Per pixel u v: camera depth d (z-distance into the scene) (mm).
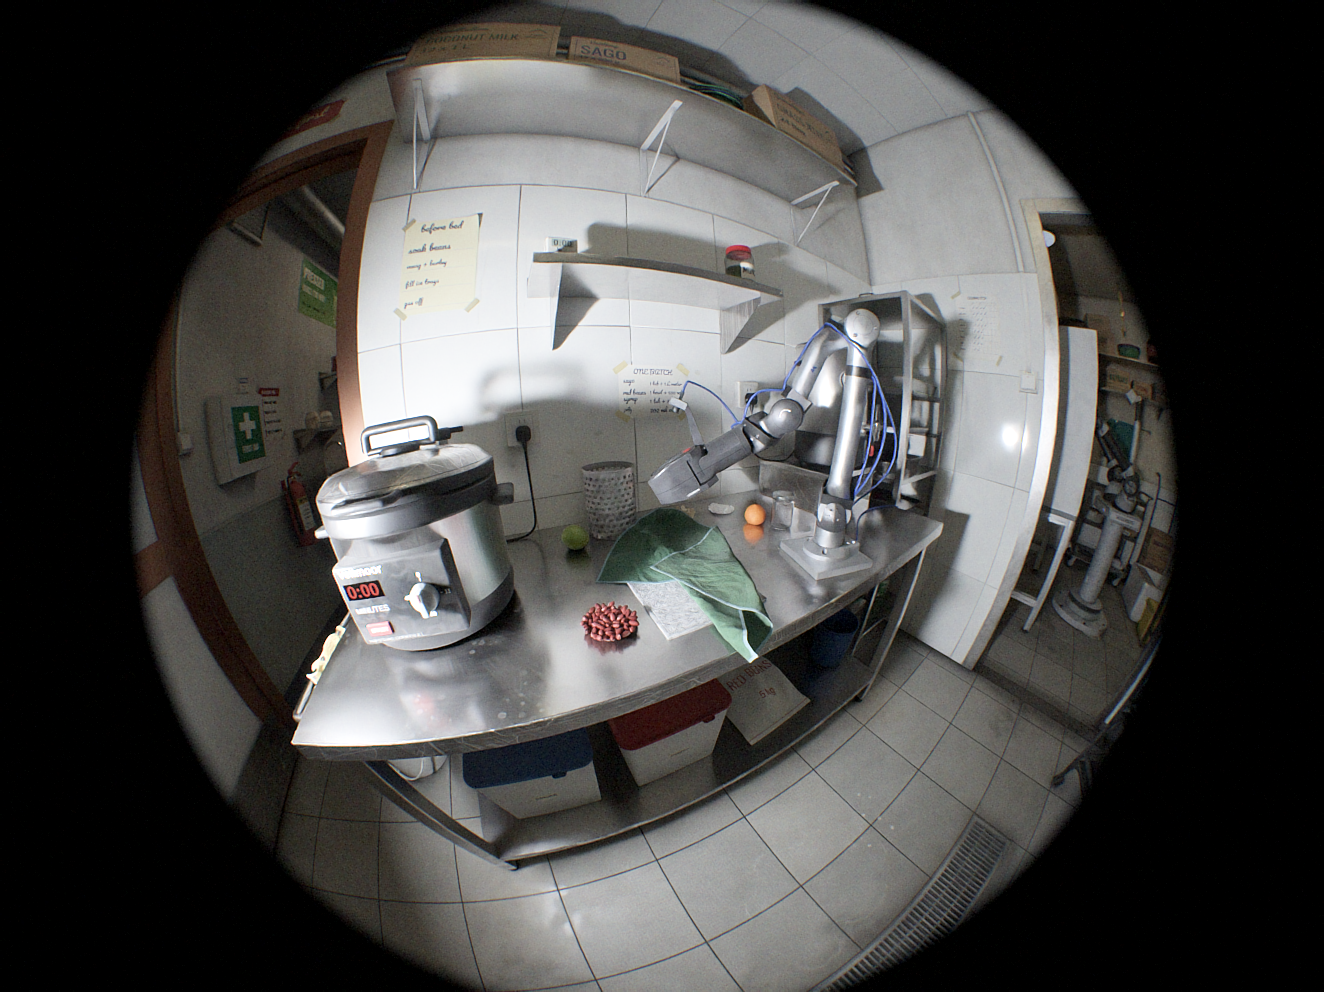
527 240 602
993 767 466
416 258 497
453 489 371
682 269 583
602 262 515
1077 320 876
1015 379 674
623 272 566
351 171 666
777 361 1026
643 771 630
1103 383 818
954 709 787
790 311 990
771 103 432
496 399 703
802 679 1003
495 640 418
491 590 439
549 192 570
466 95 255
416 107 214
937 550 1143
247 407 639
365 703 258
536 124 435
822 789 685
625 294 712
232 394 578
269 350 803
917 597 1253
